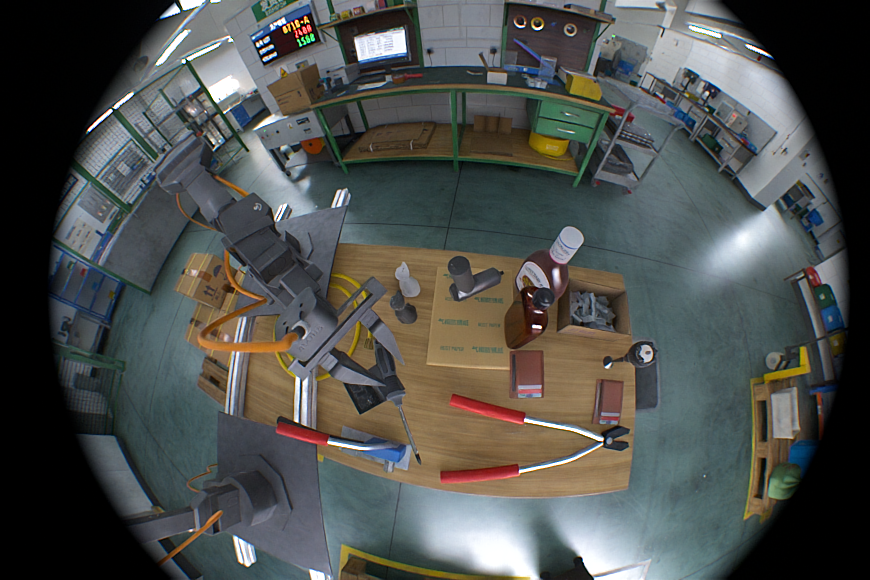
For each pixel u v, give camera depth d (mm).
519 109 1745
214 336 921
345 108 1768
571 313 478
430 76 1246
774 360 750
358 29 1068
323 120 1405
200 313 996
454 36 1167
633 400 400
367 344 503
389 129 1888
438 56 1355
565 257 344
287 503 291
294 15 805
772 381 700
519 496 341
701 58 1607
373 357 489
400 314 473
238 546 215
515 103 1694
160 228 1660
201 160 176
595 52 1013
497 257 585
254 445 352
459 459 387
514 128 1921
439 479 369
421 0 873
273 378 469
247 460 326
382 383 265
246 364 479
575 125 1231
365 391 447
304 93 1262
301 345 134
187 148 163
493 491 351
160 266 1757
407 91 1198
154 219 1530
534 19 883
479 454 390
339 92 1289
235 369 439
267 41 958
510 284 549
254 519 218
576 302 489
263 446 353
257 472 311
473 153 1704
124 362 1115
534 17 886
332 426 421
